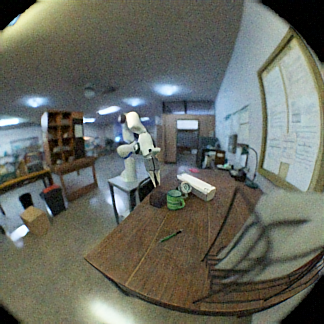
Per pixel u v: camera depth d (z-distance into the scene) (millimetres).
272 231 89
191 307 127
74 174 3671
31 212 957
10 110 1531
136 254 345
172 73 2060
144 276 252
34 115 3037
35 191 2091
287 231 72
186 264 287
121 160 6013
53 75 1288
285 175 419
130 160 1097
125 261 310
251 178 1020
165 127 4749
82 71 1569
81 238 1087
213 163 1995
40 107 2575
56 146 1891
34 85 1250
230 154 1997
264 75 431
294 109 242
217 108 3163
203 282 203
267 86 460
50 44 480
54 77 1373
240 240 173
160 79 2421
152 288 207
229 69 1265
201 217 543
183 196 789
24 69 607
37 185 2480
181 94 3450
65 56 911
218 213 551
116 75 2079
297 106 204
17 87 903
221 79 1880
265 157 719
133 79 2392
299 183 264
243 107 1151
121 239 418
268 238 57
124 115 886
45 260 600
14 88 854
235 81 1193
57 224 1219
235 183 938
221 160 1807
